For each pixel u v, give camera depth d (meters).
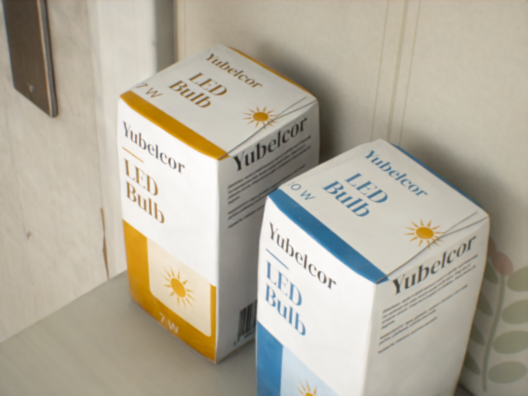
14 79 0.672
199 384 0.471
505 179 0.404
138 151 0.437
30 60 0.644
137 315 0.500
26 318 0.897
